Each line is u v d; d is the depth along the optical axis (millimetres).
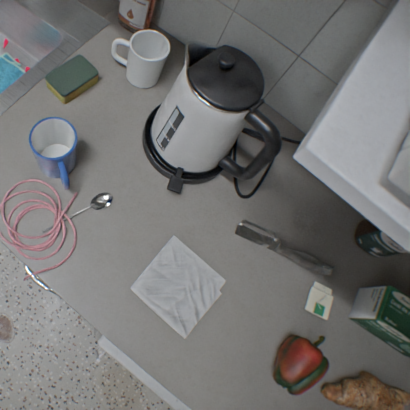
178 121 530
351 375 555
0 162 638
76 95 690
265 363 554
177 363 546
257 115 471
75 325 1388
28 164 641
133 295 578
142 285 576
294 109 685
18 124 667
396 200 226
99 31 757
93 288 577
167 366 544
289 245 627
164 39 647
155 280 584
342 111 247
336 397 518
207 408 525
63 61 723
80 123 677
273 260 615
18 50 917
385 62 269
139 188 642
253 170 543
